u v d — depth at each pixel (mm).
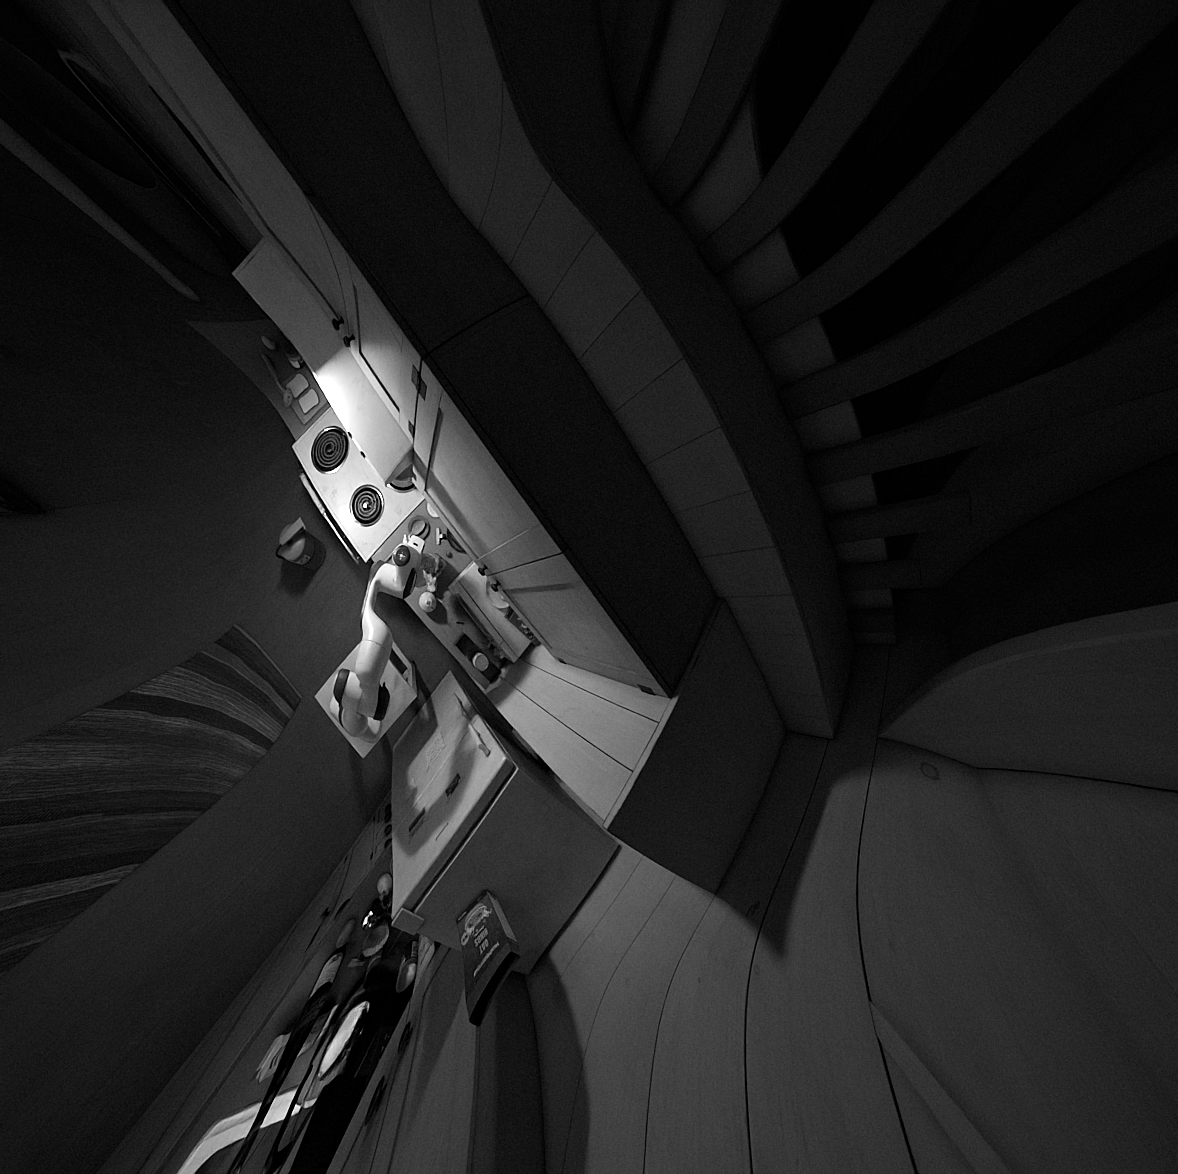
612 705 947
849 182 1907
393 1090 828
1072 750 509
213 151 531
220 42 391
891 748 761
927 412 1027
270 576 1708
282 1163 972
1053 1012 518
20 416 1358
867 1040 549
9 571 1314
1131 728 453
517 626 1574
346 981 1157
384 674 1452
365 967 1189
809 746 1018
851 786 786
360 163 450
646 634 772
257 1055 1056
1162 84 964
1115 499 627
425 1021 870
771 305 625
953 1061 523
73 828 1340
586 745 901
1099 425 605
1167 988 484
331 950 1131
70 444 1381
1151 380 432
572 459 691
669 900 961
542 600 997
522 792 1068
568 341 695
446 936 829
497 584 1185
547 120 419
